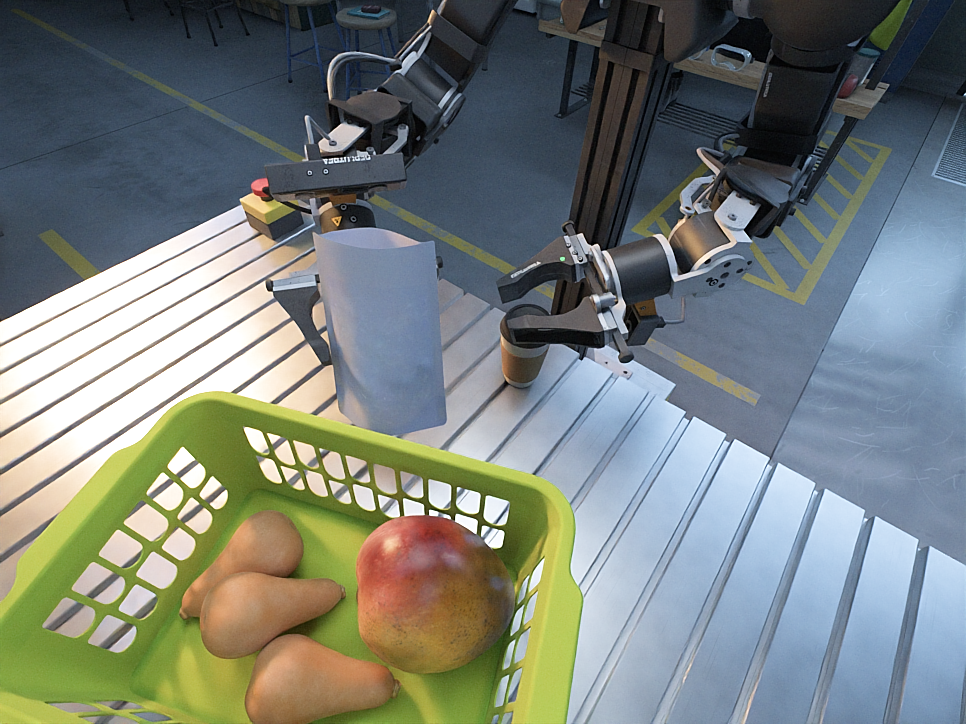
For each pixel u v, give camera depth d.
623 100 0.530
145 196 2.235
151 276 0.771
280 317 0.719
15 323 0.699
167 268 0.784
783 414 1.533
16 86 2.970
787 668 0.446
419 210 2.214
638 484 0.560
